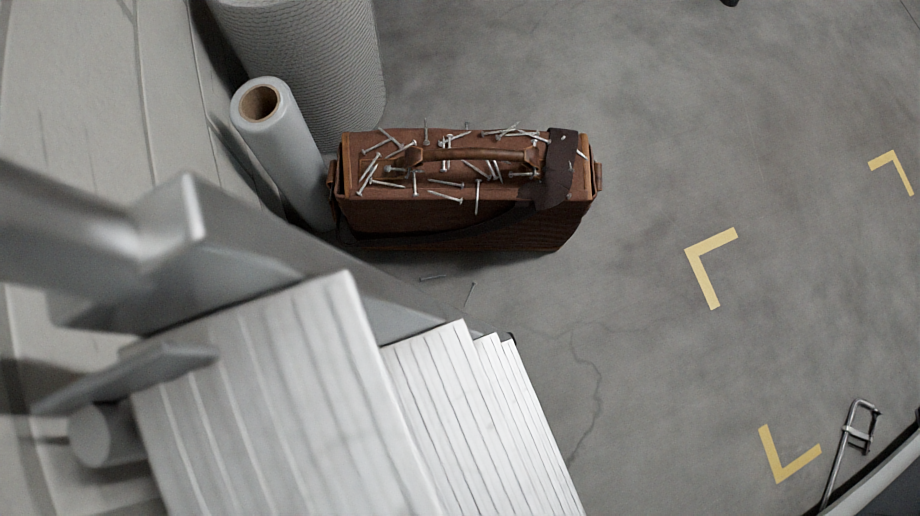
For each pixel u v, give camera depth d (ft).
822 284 3.748
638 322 3.624
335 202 2.963
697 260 3.747
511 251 3.708
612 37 4.182
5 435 0.503
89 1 1.167
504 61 4.072
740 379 3.549
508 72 4.048
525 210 2.808
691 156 3.948
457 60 4.057
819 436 3.455
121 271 0.375
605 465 3.383
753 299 3.695
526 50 4.106
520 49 4.106
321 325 0.566
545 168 2.727
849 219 3.899
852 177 4.000
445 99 3.968
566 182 2.696
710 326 3.635
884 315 3.708
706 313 3.657
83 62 1.080
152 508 0.803
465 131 2.777
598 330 3.601
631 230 3.781
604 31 4.193
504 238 3.343
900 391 3.552
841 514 2.935
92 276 0.348
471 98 3.979
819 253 3.810
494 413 1.264
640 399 3.497
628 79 4.086
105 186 1.077
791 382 3.553
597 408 3.475
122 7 1.449
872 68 4.339
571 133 2.791
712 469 3.388
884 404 3.523
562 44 4.137
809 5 4.472
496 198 2.720
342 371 0.556
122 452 0.498
